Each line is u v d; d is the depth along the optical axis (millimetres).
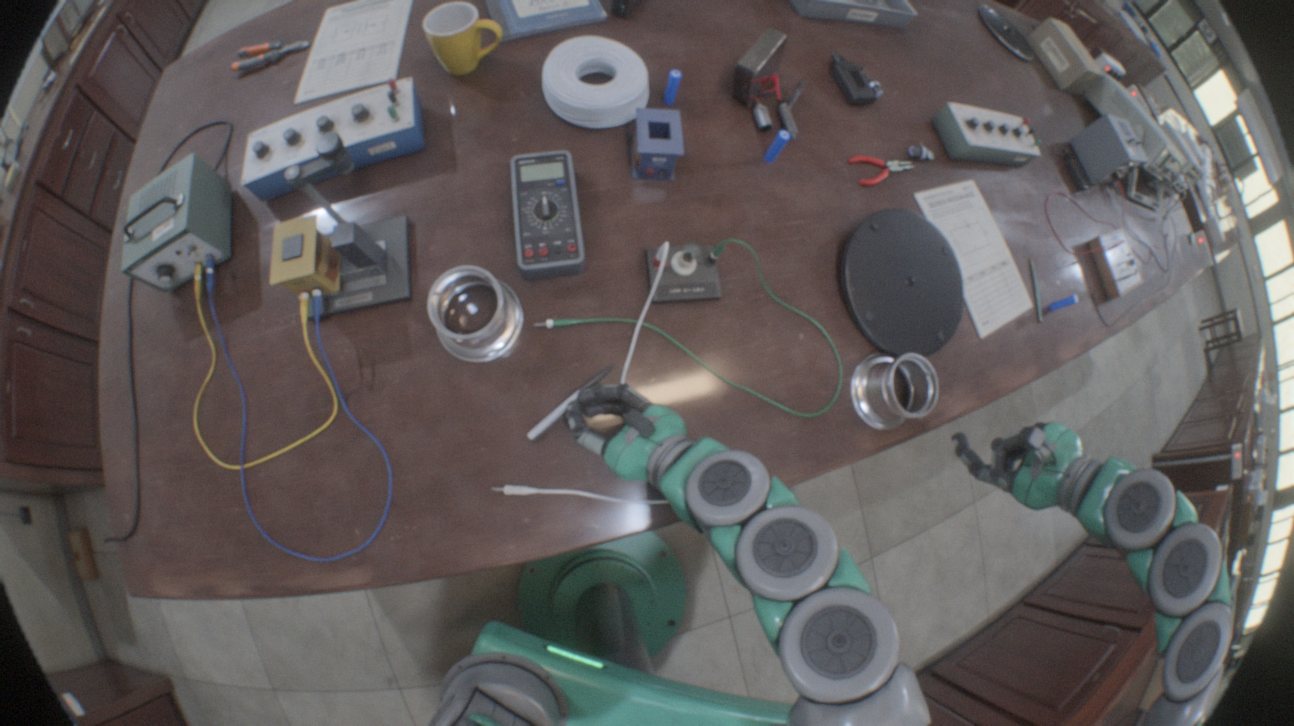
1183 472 1520
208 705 954
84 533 945
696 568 1382
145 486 440
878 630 217
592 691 513
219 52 609
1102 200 867
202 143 566
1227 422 1300
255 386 510
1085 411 1761
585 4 702
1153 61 2130
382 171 598
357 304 539
